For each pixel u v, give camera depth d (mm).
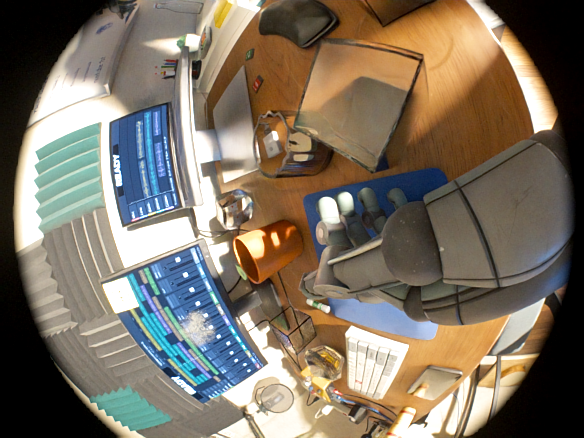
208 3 245
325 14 98
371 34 94
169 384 270
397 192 120
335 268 63
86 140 185
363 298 163
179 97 186
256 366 420
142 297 245
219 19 206
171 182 351
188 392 241
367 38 99
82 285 168
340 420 471
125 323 196
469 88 57
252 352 421
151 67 316
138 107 324
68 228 159
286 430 449
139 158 293
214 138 415
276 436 401
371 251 51
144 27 206
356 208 181
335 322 276
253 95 259
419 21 53
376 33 90
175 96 229
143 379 220
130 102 297
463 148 84
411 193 130
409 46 77
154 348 229
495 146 58
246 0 173
